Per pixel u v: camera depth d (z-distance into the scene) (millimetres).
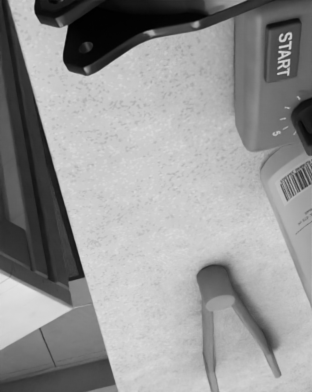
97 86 400
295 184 452
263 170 478
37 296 547
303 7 351
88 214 480
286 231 451
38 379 2546
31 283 538
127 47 229
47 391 2519
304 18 355
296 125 401
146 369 660
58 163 438
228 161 471
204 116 435
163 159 456
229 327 635
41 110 404
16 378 2546
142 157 450
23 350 2429
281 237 549
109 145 436
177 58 398
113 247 512
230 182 487
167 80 408
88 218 483
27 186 606
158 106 421
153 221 500
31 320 569
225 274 554
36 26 362
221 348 661
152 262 536
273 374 657
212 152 461
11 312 555
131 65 394
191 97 422
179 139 445
